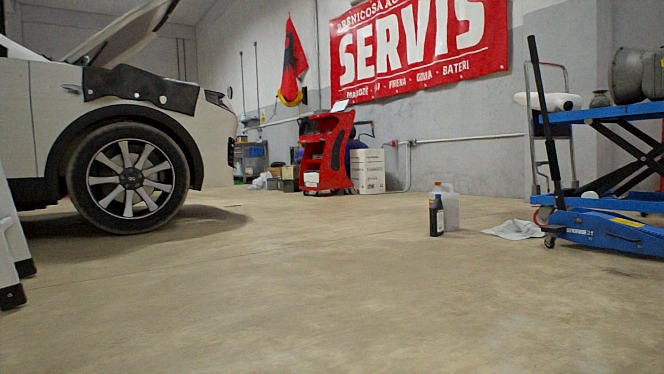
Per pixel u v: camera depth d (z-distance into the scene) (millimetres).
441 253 1911
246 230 2755
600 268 1570
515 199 3939
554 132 2505
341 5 6264
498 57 4022
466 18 4275
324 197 4881
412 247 2059
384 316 1185
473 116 4366
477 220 2803
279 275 1649
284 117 8161
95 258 2075
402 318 1165
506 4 3908
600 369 851
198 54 13025
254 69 9280
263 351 995
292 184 5755
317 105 7009
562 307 1197
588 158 3173
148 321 1212
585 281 1423
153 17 3713
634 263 1617
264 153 8942
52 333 1146
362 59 5863
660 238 1619
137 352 1012
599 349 936
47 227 3239
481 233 2347
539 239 2127
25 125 2405
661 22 2929
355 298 1346
